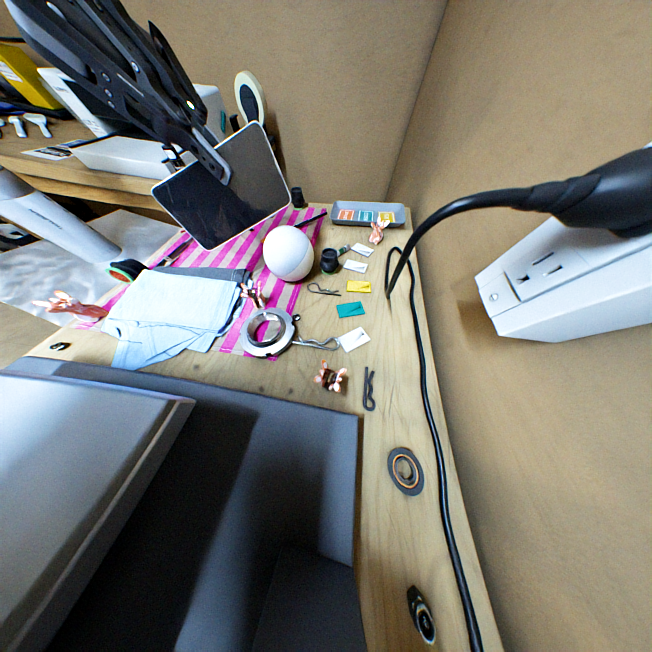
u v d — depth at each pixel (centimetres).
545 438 12.2
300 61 62.7
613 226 7.8
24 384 10.7
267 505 13.9
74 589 8.1
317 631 9.0
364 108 67.6
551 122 16.0
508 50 23.5
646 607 9.3
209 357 24.3
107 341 26.2
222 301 26.8
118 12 14.7
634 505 9.4
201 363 23.8
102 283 46.1
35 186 69.9
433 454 17.9
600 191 7.1
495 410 15.3
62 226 43.4
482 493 15.8
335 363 23.1
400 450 17.5
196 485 14.7
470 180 24.1
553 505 11.7
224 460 15.4
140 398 9.9
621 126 12.1
